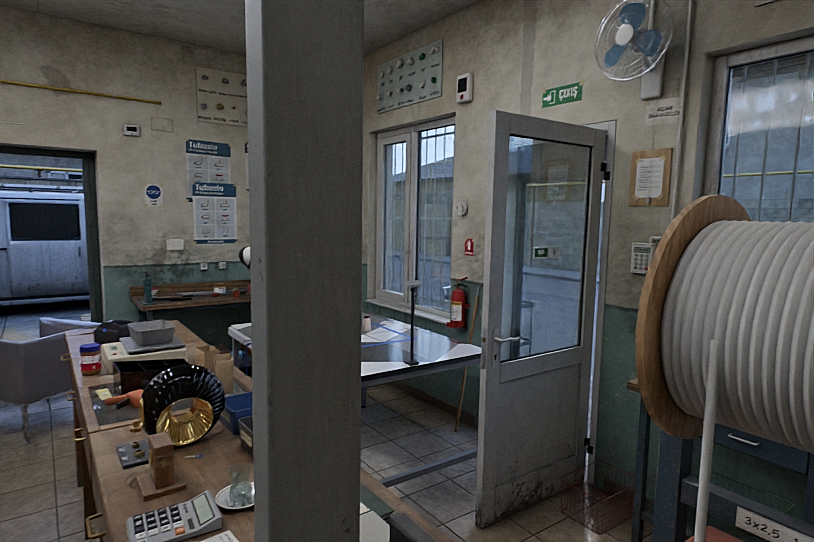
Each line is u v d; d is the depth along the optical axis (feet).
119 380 6.367
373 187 16.912
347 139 1.271
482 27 12.211
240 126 16.870
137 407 6.110
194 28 14.473
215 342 17.126
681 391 1.850
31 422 12.980
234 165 16.886
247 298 15.533
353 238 1.310
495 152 8.080
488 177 8.203
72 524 8.823
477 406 13.051
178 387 5.023
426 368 9.177
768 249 1.665
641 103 9.138
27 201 25.239
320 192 1.243
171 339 7.929
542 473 9.651
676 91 8.638
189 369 5.138
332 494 1.354
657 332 1.825
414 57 14.351
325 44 1.212
